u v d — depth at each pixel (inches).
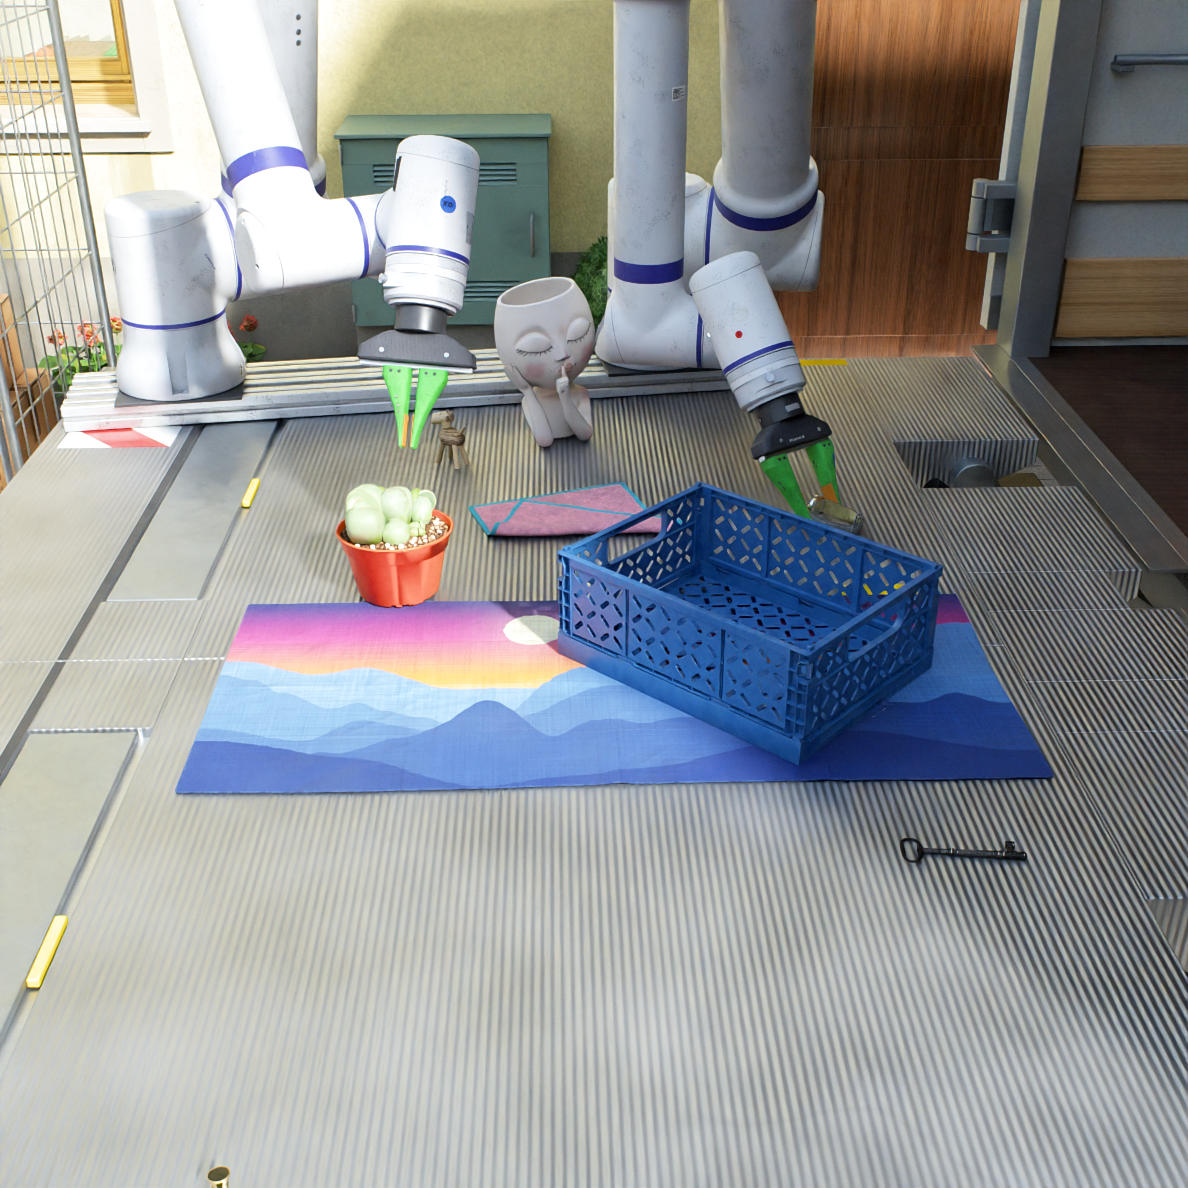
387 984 46.02
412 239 66.06
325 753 57.21
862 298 188.15
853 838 52.52
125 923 48.61
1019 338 98.70
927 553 72.88
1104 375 96.06
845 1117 41.24
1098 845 52.12
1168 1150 40.18
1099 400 91.94
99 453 84.81
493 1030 44.25
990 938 47.81
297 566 71.85
